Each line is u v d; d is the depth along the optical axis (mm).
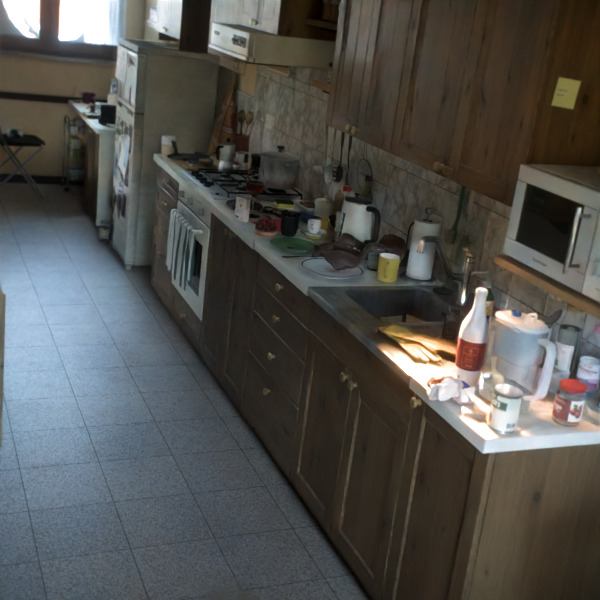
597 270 2272
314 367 3457
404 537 2837
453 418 2520
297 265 3666
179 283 4855
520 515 2520
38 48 7948
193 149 6156
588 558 2674
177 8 5902
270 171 4723
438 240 3310
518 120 2667
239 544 3401
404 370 2767
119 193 6373
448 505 2609
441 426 2625
